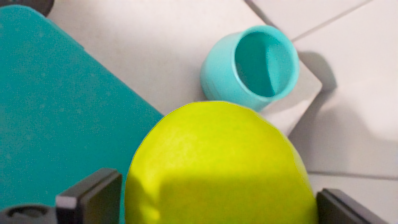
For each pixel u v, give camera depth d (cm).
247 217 9.3
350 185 26.3
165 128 11.3
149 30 28.6
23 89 17.0
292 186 10.1
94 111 18.0
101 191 10.0
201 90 29.5
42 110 17.2
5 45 17.0
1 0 23.3
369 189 24.5
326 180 29.1
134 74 27.7
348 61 35.6
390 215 21.6
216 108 11.4
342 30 32.9
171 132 10.9
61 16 26.3
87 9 27.1
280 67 27.8
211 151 10.0
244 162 9.9
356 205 9.9
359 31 31.8
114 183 11.4
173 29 29.3
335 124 34.4
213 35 30.6
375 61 33.3
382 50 31.8
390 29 29.5
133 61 27.8
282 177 10.1
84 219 8.8
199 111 11.3
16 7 17.4
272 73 28.9
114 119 18.3
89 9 27.1
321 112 38.5
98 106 18.1
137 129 18.7
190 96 29.1
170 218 9.8
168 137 10.9
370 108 31.7
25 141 16.7
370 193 24.2
